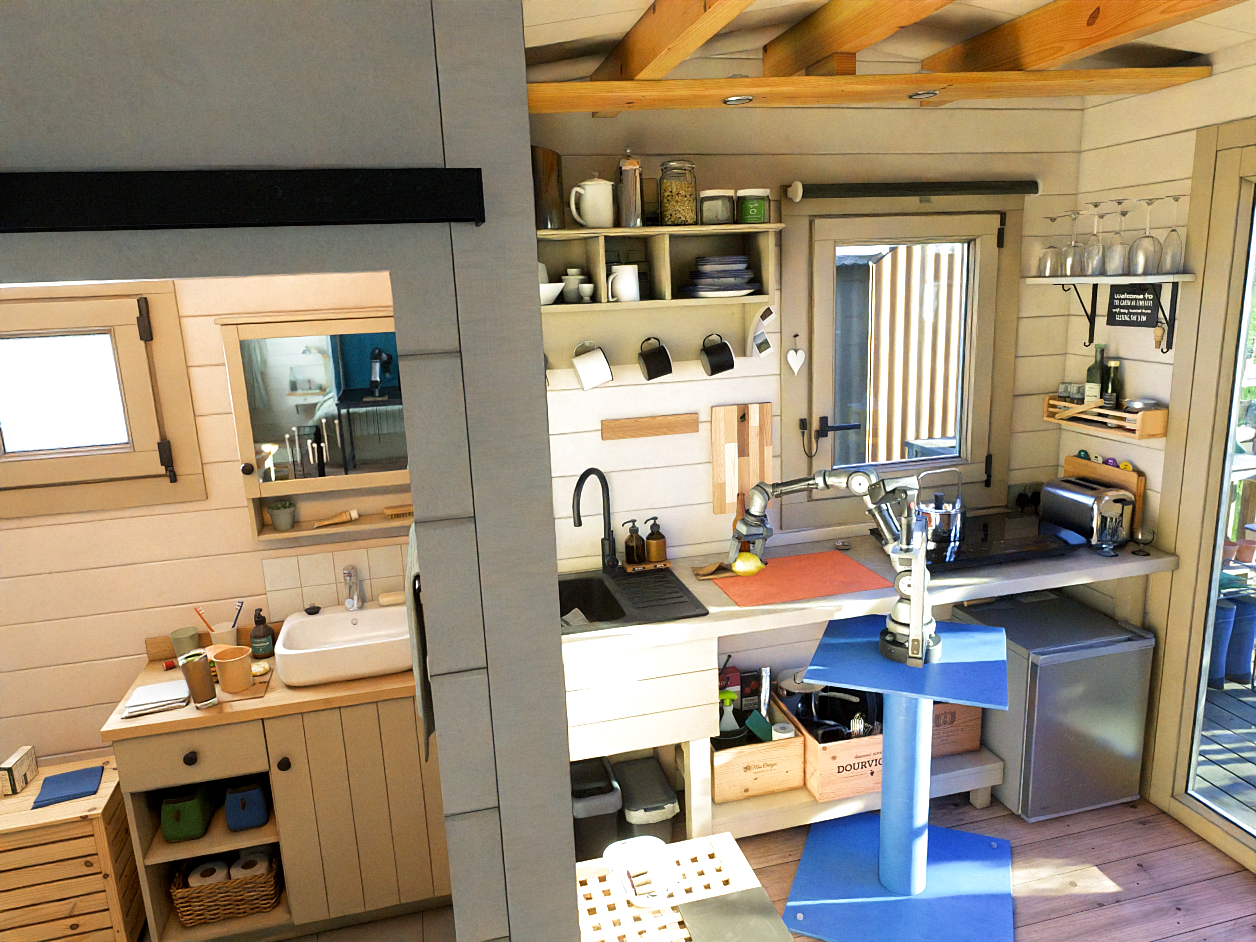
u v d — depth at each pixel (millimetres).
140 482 2460
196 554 2556
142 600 2544
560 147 2577
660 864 1968
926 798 2499
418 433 710
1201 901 2497
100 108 608
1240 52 2418
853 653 2451
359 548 2669
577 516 2580
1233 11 2195
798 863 2730
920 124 2846
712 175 2708
